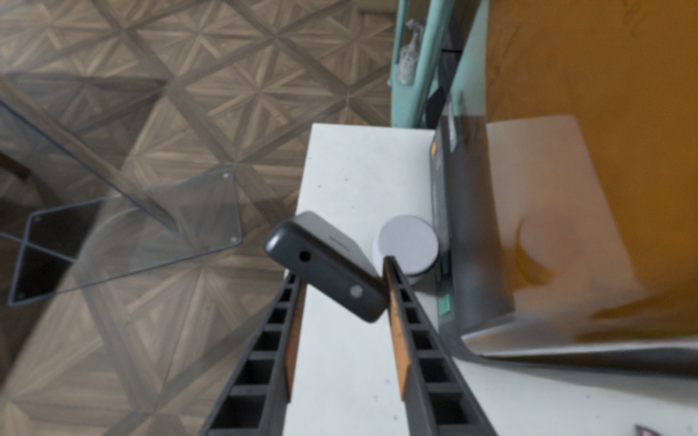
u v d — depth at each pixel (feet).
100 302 3.506
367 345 1.135
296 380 1.080
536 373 1.092
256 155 4.516
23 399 3.056
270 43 5.782
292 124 4.809
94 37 5.860
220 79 5.302
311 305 1.203
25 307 3.478
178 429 2.941
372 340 1.143
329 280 0.330
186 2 6.437
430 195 1.444
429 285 1.241
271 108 4.973
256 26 6.038
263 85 5.232
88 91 5.155
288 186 4.260
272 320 0.309
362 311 0.336
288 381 0.265
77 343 3.300
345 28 6.012
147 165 4.427
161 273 3.668
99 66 5.460
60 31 5.948
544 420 1.026
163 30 5.970
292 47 5.725
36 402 3.045
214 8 6.333
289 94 5.128
